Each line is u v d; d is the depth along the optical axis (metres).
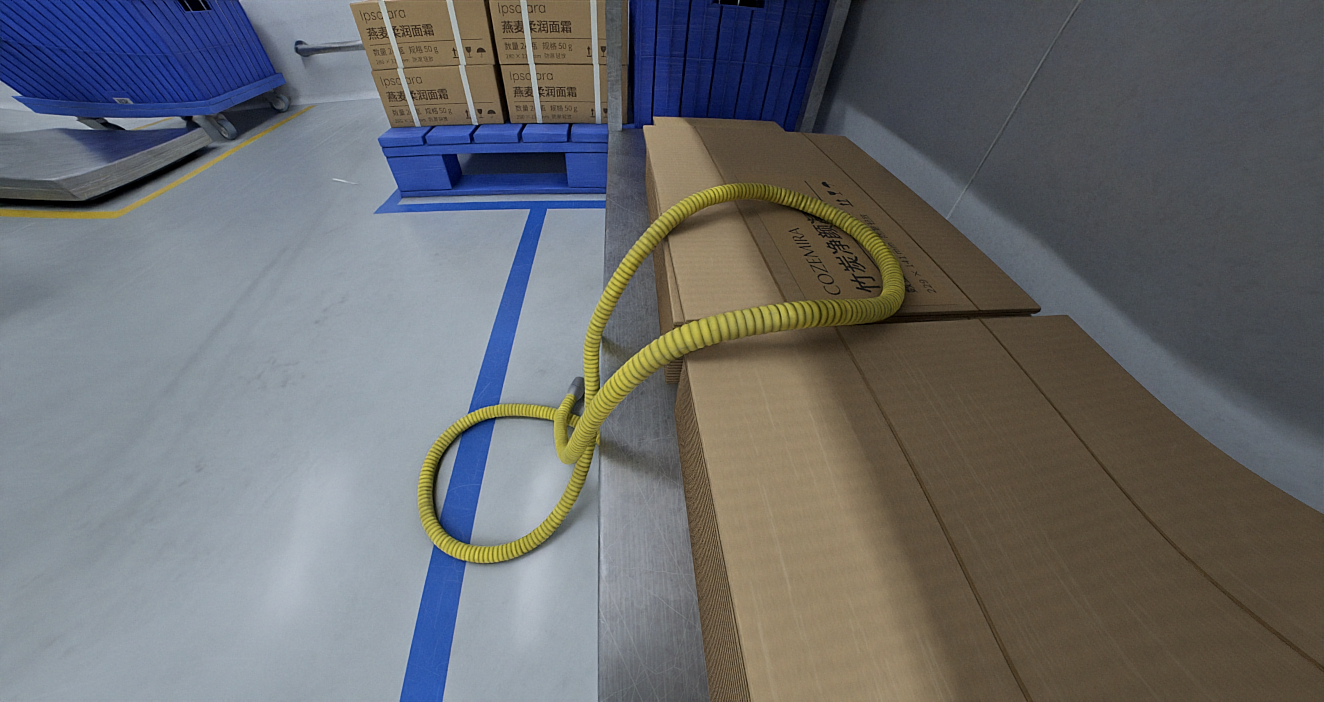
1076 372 0.212
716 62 0.715
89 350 0.485
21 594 0.291
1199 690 0.106
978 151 0.453
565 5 0.657
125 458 0.378
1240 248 0.229
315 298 0.599
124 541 0.320
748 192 0.343
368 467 0.408
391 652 0.290
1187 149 0.251
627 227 0.487
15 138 0.897
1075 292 0.343
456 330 0.567
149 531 0.328
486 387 0.497
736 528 0.145
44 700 0.251
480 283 0.647
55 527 0.325
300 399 0.462
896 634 0.119
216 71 1.057
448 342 0.549
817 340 0.221
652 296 0.395
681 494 0.253
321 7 1.228
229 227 0.748
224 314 0.560
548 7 0.657
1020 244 0.405
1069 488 0.157
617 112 0.721
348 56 1.368
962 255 0.332
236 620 0.288
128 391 0.441
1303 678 0.112
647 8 0.638
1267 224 0.220
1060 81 0.339
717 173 0.418
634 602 0.206
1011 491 0.157
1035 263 0.387
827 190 0.406
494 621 0.317
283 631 0.288
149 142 0.932
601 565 0.219
